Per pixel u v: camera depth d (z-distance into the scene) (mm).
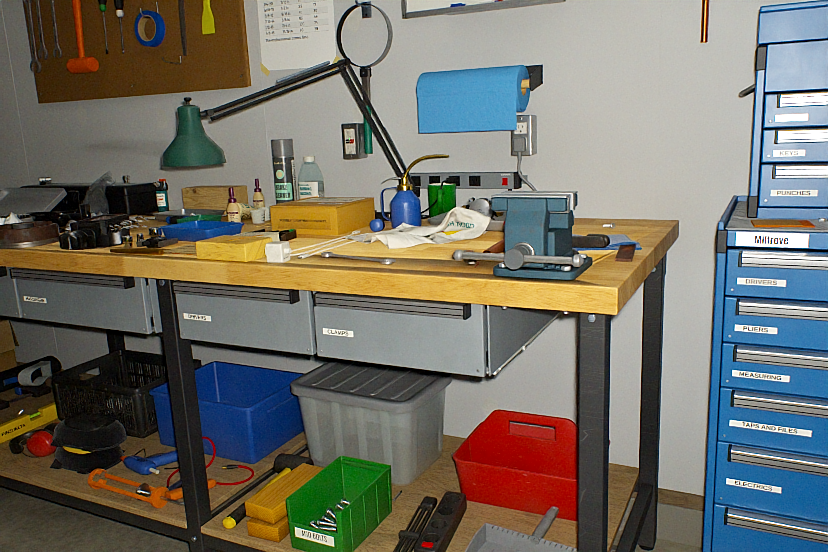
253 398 2369
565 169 1892
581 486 1260
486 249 1373
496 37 1899
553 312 1650
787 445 1333
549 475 1677
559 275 1177
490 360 1292
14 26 2722
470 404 2178
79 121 2675
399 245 1535
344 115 2158
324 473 1745
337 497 1802
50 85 2668
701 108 1713
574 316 1968
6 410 2550
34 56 2594
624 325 1910
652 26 1721
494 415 1841
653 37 1726
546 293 1164
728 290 1321
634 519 1722
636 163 1806
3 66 2798
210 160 1665
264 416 2077
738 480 1387
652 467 1872
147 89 2456
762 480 1368
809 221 1326
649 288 1776
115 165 2640
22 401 2631
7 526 2197
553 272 1181
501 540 1603
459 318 1251
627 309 1897
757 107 1368
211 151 1668
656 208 1809
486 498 1776
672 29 1704
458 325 1284
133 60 2457
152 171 2563
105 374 2577
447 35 1958
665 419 1916
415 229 1657
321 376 2039
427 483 1902
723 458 1392
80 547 2067
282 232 1758
